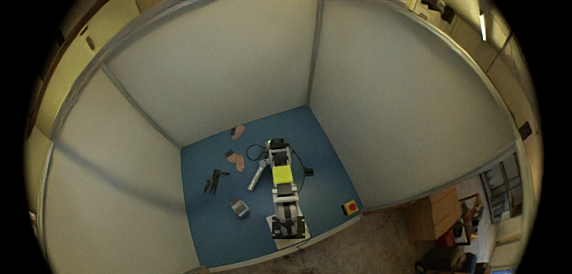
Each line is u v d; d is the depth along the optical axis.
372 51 0.386
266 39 0.580
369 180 0.686
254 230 0.768
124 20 0.372
